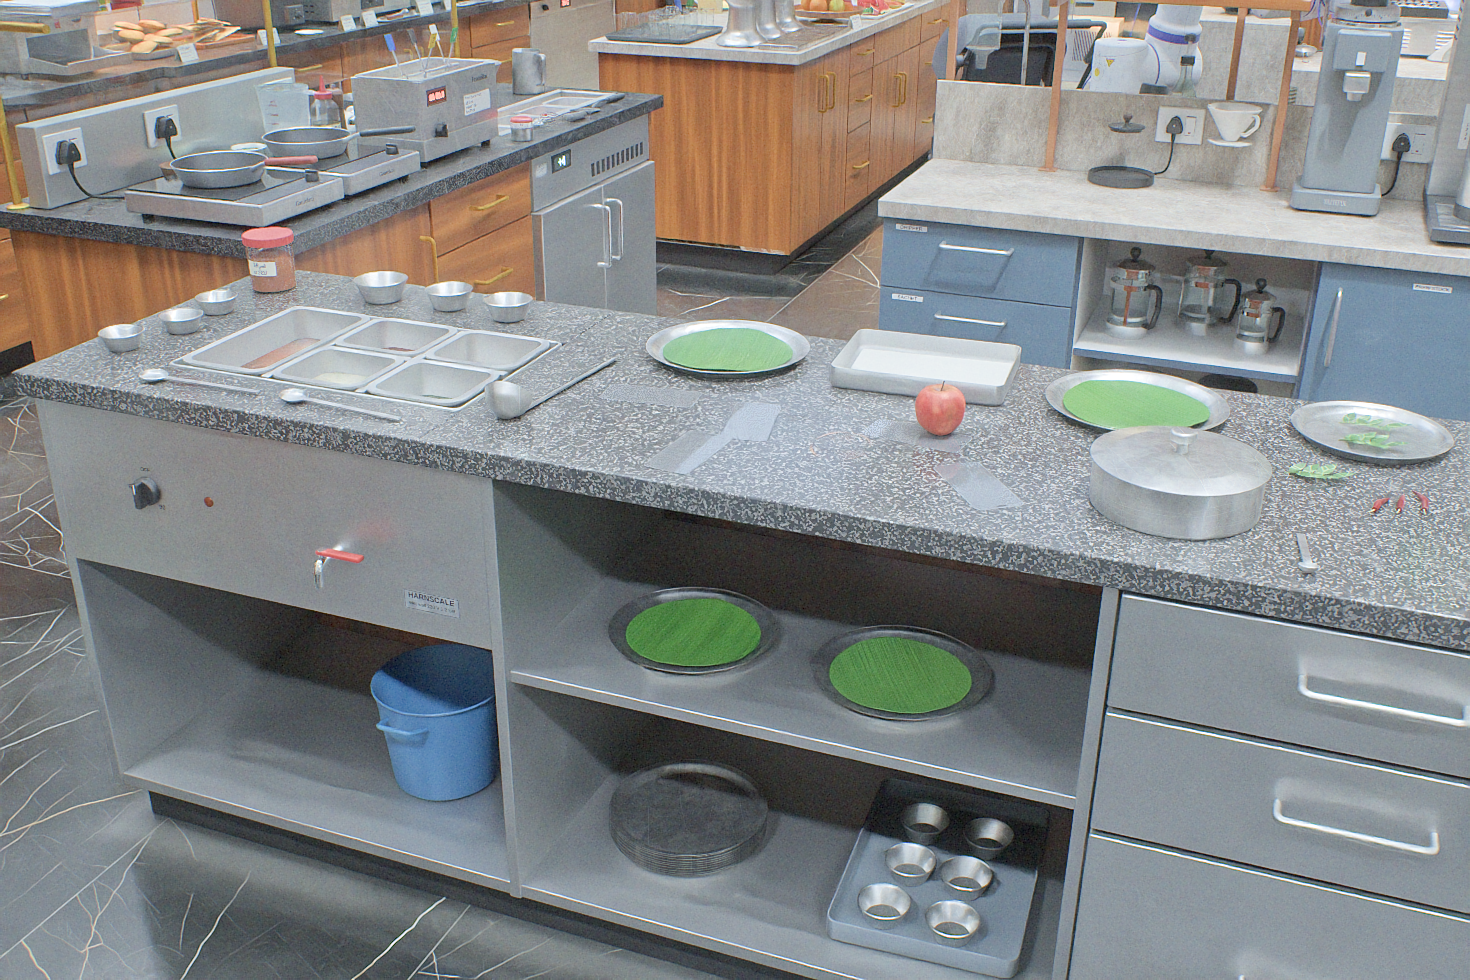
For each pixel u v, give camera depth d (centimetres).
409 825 253.3
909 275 347.9
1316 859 181.5
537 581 227.1
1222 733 180.2
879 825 253.7
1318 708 173.5
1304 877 184.6
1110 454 186.8
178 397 221.9
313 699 289.4
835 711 213.6
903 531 184.2
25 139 323.1
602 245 450.1
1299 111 347.8
